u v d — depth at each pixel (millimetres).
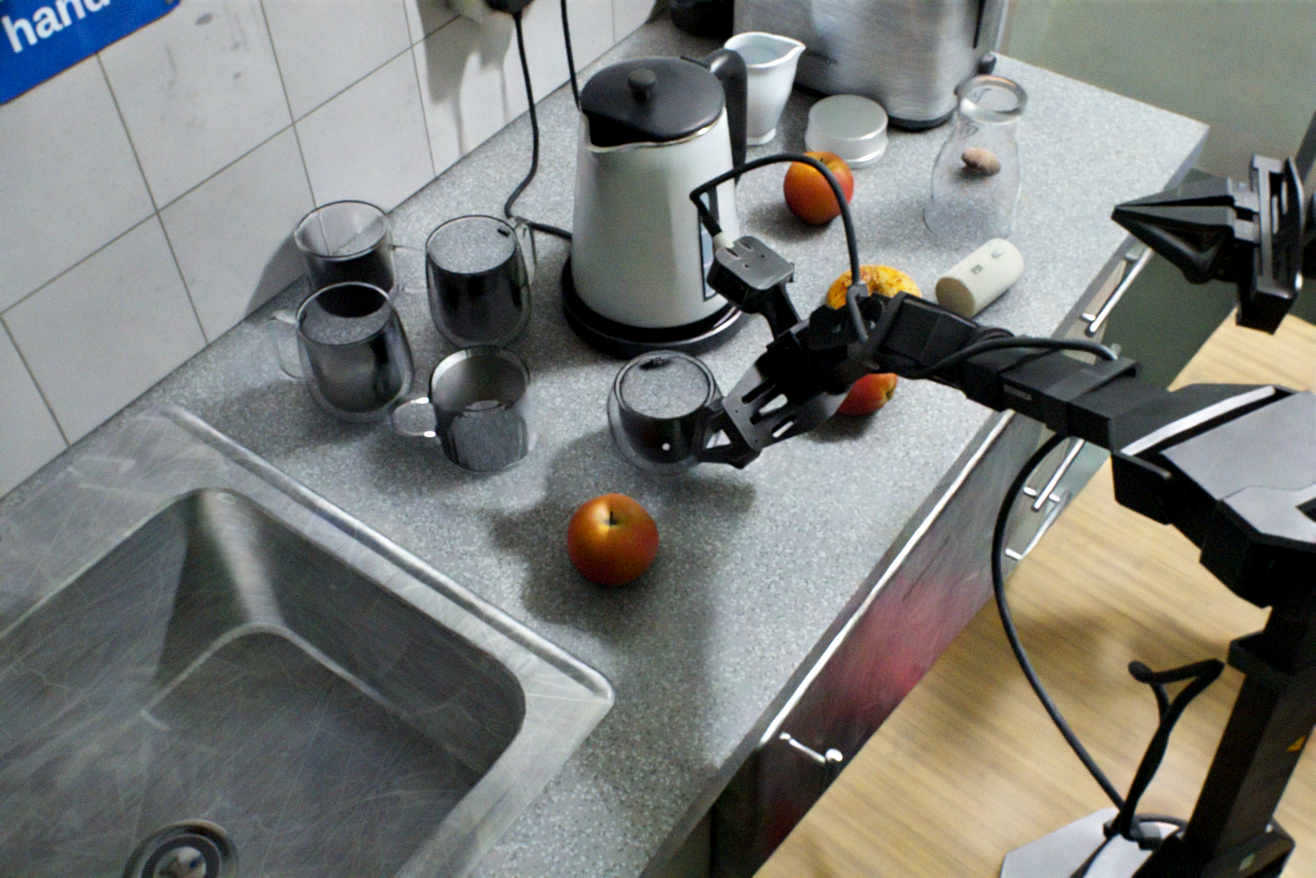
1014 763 970
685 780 897
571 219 1306
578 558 969
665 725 926
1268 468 584
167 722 1129
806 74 1415
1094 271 1239
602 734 922
